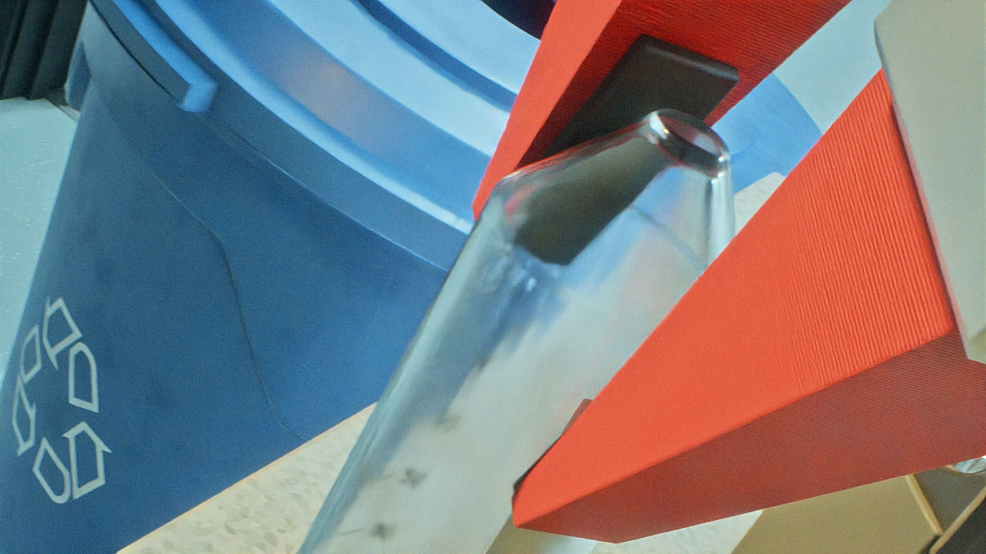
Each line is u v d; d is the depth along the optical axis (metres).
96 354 1.017
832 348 0.107
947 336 0.096
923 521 0.259
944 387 0.106
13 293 1.787
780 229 0.114
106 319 1.001
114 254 0.980
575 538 0.160
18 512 1.135
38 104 2.107
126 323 0.987
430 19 0.924
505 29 0.970
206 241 0.920
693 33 0.146
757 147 1.062
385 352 0.896
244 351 0.941
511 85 0.909
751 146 1.057
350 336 0.894
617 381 0.135
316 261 0.872
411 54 0.898
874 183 0.104
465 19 0.951
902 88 0.096
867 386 0.106
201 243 0.923
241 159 0.863
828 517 0.283
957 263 0.090
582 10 0.149
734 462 0.126
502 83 0.904
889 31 0.098
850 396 0.109
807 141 1.122
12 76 2.055
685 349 0.125
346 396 0.919
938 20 0.094
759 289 0.116
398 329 0.885
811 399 0.110
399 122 0.842
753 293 0.116
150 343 0.978
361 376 0.909
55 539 1.105
